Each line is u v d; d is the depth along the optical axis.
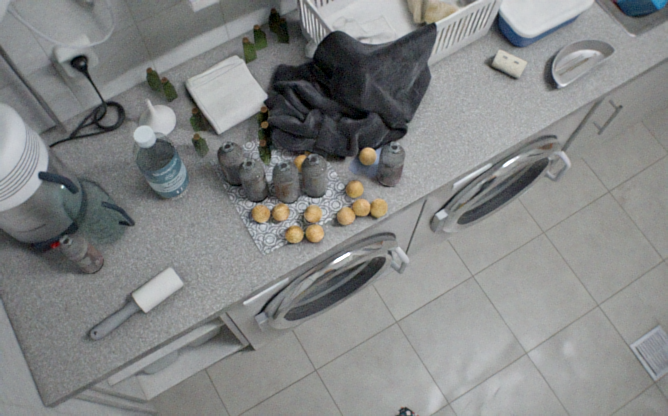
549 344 2.190
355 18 1.617
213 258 1.375
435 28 1.366
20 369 1.246
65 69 1.322
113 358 1.293
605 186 2.422
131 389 1.853
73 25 1.278
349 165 1.458
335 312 2.243
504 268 2.299
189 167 1.460
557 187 2.421
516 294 2.261
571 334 2.203
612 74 1.550
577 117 1.816
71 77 1.403
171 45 1.498
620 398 2.114
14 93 1.346
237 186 1.436
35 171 1.165
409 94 1.473
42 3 1.187
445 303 2.252
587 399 2.116
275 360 2.180
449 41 1.498
